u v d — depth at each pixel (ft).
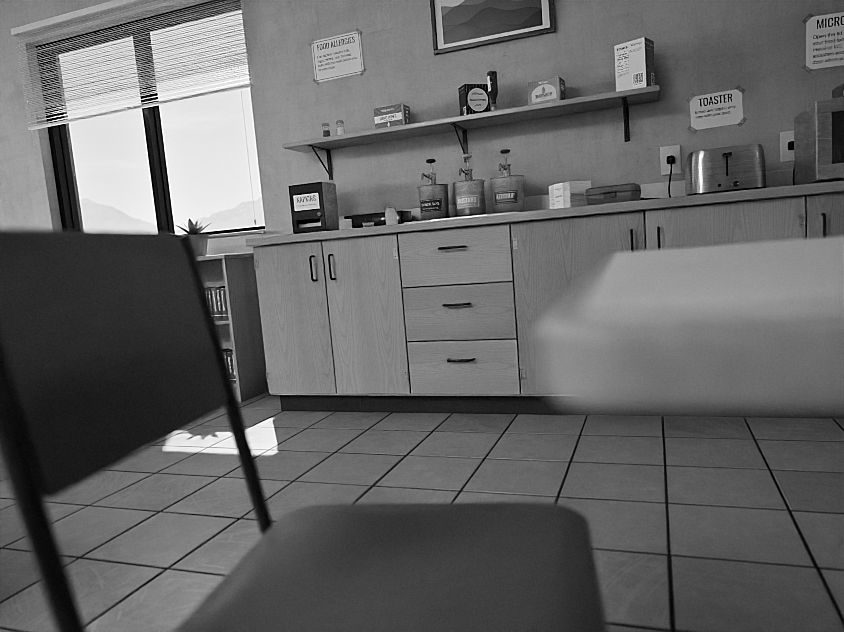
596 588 1.983
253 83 11.965
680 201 7.905
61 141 14.291
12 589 5.282
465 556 2.219
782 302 0.676
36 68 13.593
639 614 4.235
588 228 8.431
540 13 10.018
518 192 9.768
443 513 2.577
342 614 1.923
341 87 11.374
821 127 7.602
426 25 10.702
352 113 11.370
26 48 13.560
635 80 9.135
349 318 9.825
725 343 0.623
